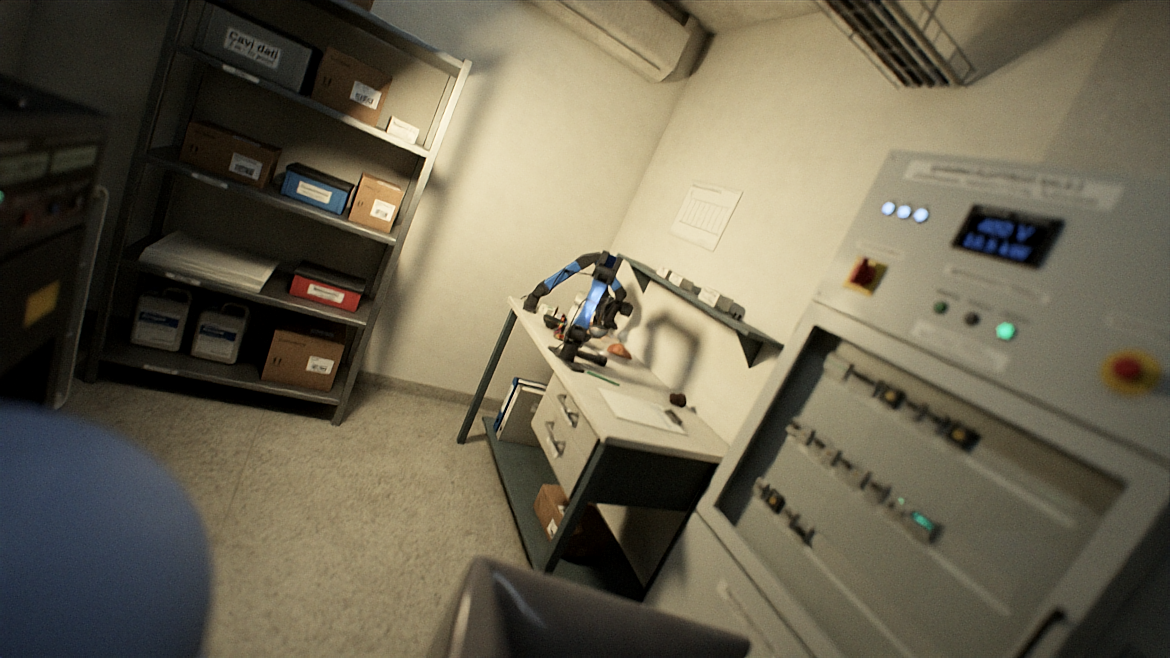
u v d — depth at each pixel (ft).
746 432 4.608
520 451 8.315
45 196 2.828
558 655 3.057
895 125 5.400
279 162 7.277
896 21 4.363
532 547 6.226
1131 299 2.601
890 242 3.931
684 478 5.783
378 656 4.635
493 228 9.029
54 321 3.412
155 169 6.655
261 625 4.387
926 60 4.687
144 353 6.420
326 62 6.102
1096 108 3.595
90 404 5.744
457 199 8.577
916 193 3.855
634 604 3.484
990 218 3.318
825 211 5.892
